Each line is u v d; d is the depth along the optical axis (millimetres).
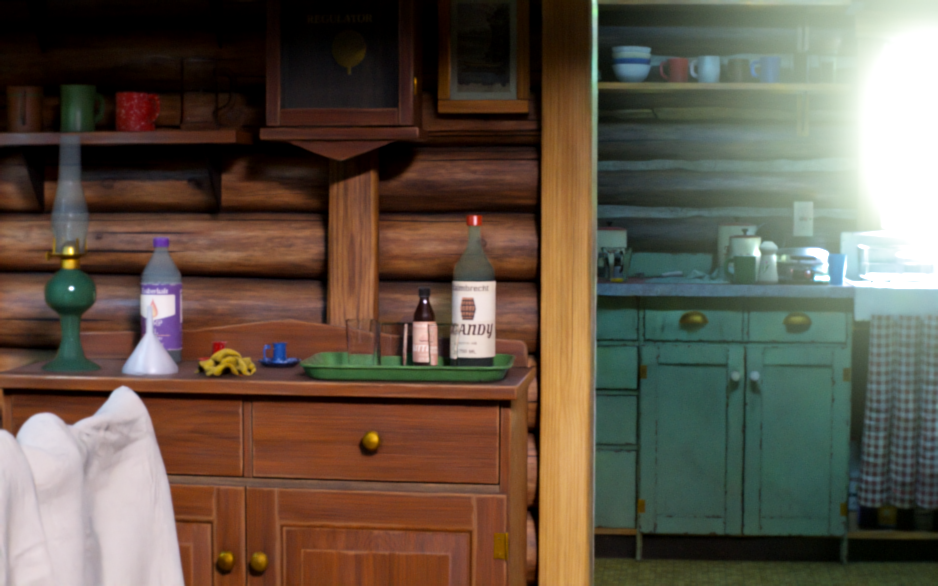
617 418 6006
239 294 3645
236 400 3218
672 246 6553
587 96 3486
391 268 3601
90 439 2316
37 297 3697
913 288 5809
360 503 3180
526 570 3506
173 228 3658
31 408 3272
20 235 3699
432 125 3574
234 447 3222
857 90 6403
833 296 5847
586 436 3520
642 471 5987
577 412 3517
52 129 3679
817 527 5917
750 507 5944
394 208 3617
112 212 3714
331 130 3397
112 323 3672
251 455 3223
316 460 3203
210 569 3231
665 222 6557
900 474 5846
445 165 3571
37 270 3740
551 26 3490
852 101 6440
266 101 3416
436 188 3574
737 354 5928
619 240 6392
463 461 3167
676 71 6385
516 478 3273
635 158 6570
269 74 3413
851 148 6449
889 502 5924
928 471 5818
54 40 3670
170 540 2479
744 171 6515
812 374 5905
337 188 3534
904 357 5796
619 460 6011
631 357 5991
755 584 5639
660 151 6541
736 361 5929
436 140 3590
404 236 3588
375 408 3184
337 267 3542
